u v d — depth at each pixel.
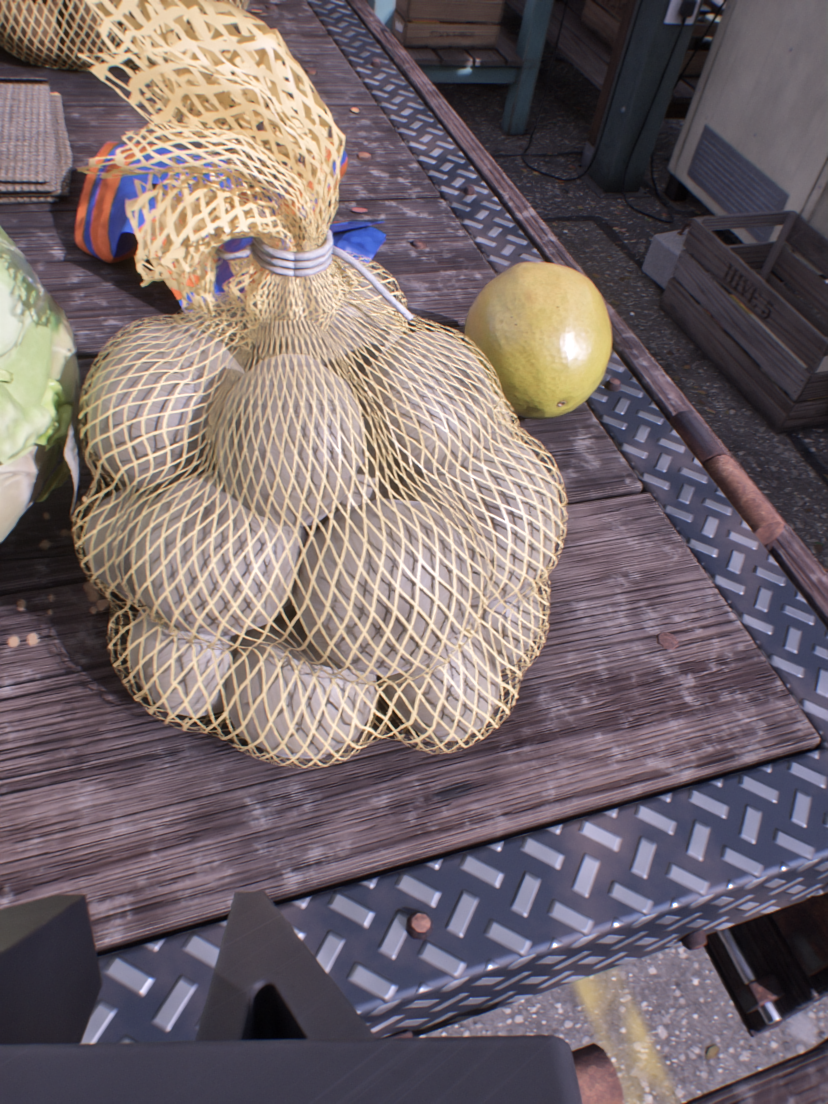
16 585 0.393
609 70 2.490
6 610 0.381
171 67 0.229
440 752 0.364
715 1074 1.055
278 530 0.289
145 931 0.303
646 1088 1.035
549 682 0.394
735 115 2.297
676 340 2.114
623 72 2.398
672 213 2.560
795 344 1.817
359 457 0.287
